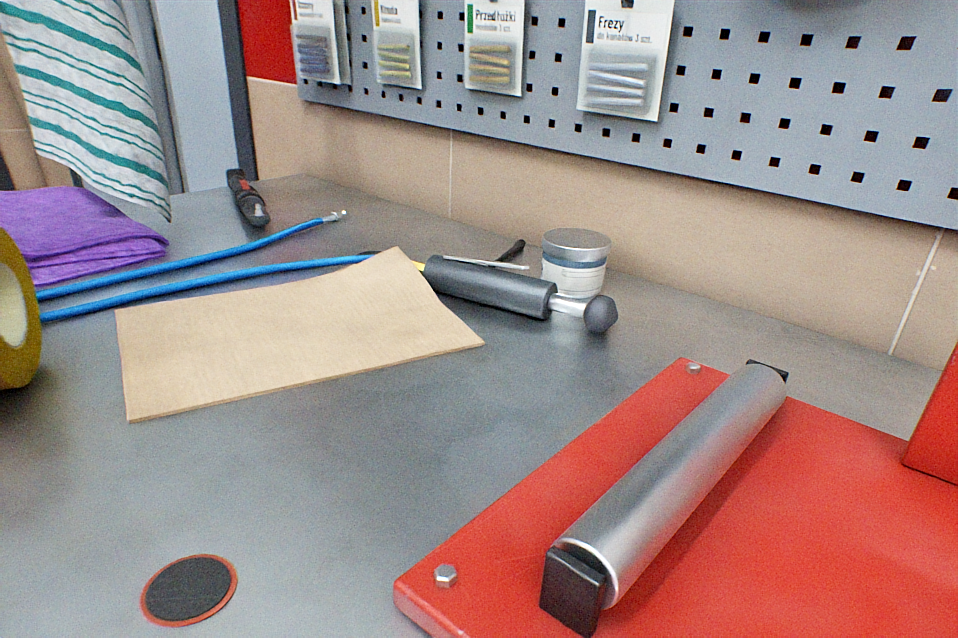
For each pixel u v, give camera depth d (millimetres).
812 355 609
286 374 522
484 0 745
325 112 1053
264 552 358
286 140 1152
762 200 649
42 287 660
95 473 409
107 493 394
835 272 627
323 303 642
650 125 683
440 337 594
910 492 403
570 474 403
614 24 651
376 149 1003
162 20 1882
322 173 1116
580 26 695
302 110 1091
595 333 628
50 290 633
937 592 333
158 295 654
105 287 668
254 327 590
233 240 816
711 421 388
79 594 327
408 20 830
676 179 700
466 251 825
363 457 438
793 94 583
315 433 459
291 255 779
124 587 332
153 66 1948
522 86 770
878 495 399
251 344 563
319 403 494
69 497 389
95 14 690
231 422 467
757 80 612
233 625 315
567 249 673
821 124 577
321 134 1080
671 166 683
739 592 325
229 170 1014
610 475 404
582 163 770
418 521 386
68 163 770
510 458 444
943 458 410
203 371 520
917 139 546
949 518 384
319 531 375
